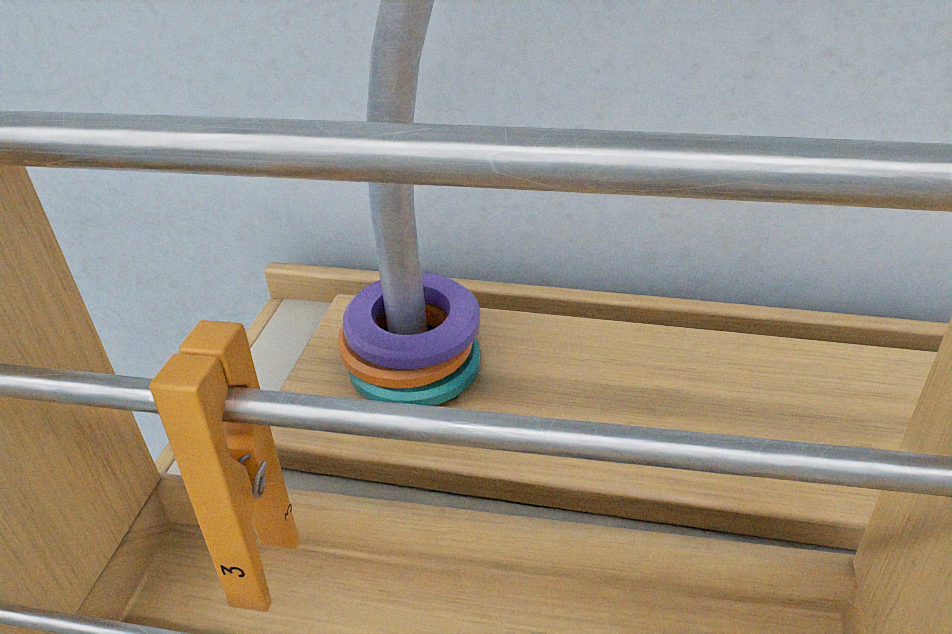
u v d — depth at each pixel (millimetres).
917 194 186
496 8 430
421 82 466
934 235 455
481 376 437
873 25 395
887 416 399
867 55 404
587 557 336
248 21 466
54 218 597
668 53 425
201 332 222
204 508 231
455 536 344
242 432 240
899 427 393
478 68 453
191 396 204
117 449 329
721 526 370
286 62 477
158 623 342
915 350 437
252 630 337
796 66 415
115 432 326
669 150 194
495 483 386
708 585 333
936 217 448
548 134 201
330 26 457
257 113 503
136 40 490
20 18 498
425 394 405
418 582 352
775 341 448
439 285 433
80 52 503
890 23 392
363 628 336
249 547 240
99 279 627
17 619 238
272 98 494
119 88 514
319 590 351
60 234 606
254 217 555
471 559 353
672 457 198
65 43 502
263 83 489
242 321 621
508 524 336
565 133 200
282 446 405
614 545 328
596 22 423
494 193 501
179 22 476
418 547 354
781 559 317
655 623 331
